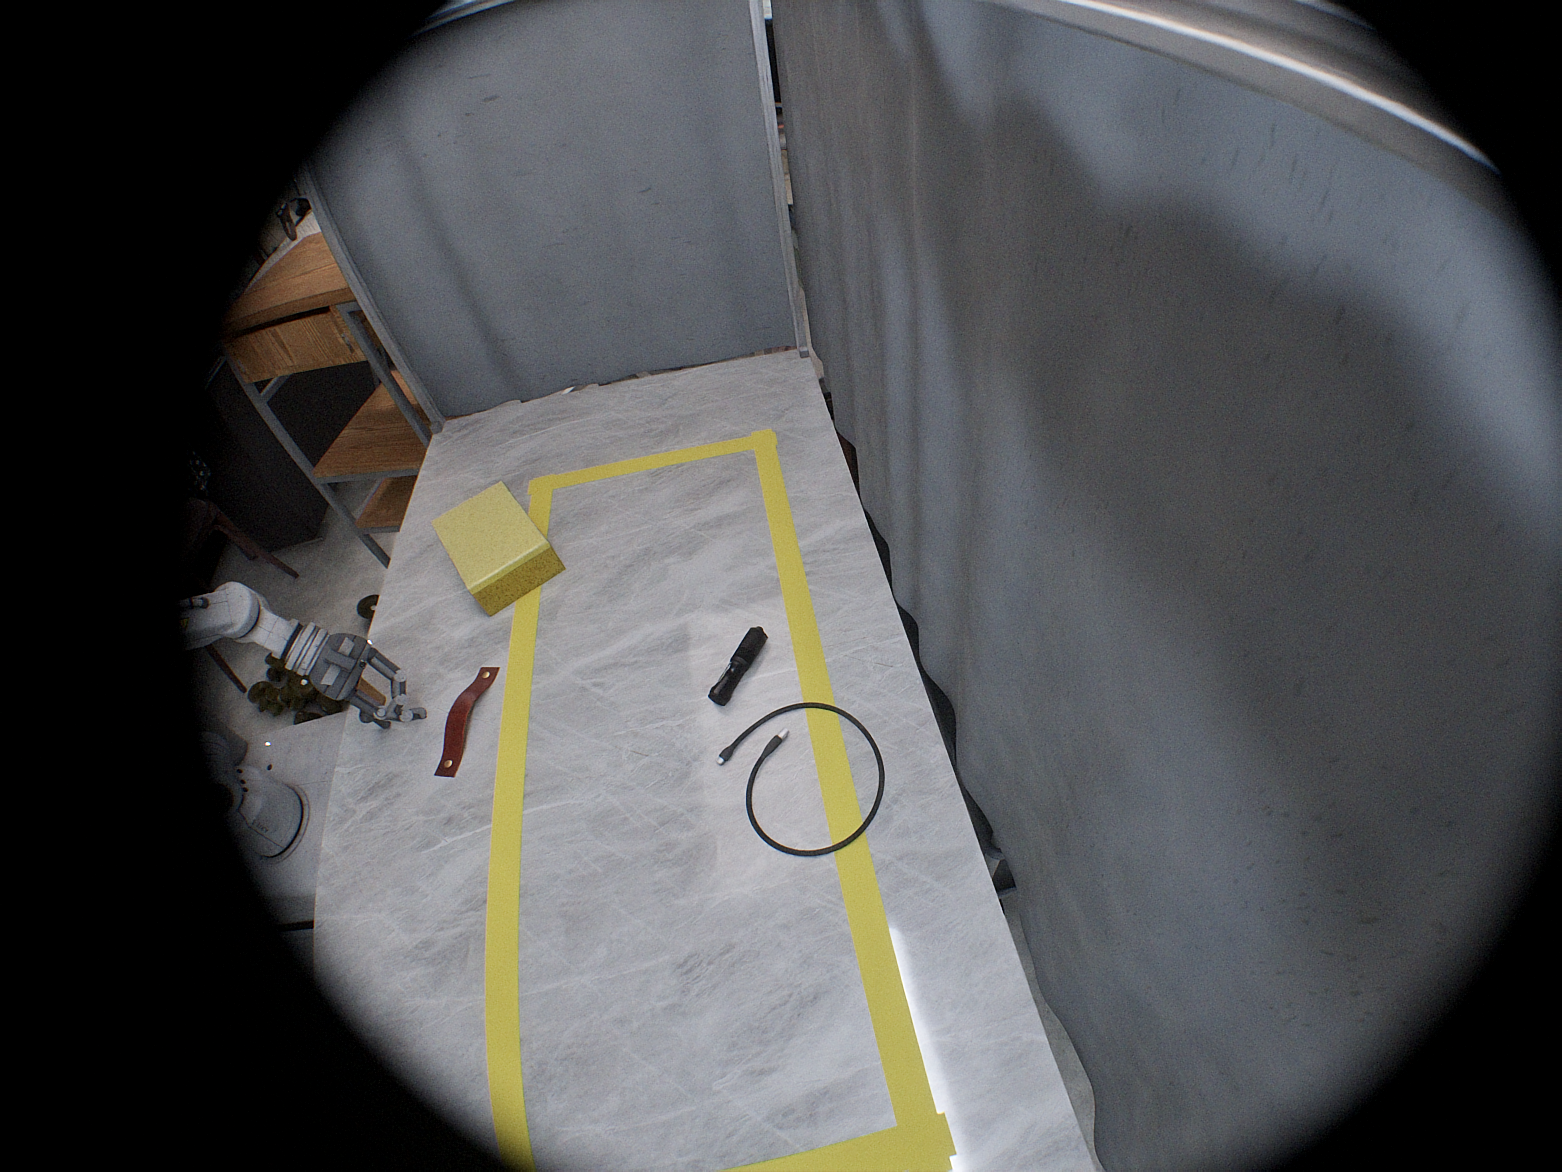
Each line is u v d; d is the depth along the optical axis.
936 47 0.313
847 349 0.834
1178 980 0.299
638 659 0.814
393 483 1.856
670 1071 0.521
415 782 0.702
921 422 0.523
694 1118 0.496
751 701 0.771
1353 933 0.175
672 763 0.721
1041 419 0.313
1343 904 0.177
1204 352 0.186
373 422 1.708
